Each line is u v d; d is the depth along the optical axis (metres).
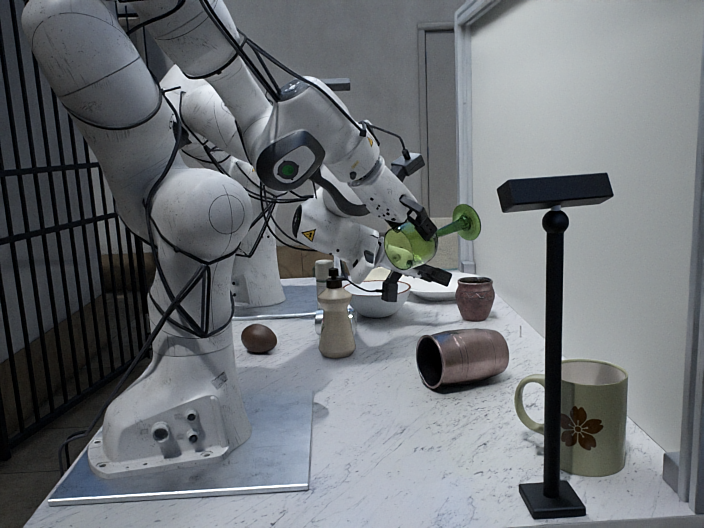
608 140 1.022
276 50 5.365
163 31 0.905
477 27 1.845
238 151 1.345
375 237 1.430
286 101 1.015
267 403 1.085
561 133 1.225
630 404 0.991
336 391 1.149
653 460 0.870
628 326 0.985
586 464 0.833
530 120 1.408
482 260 1.930
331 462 0.901
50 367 3.356
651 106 0.881
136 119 0.803
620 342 1.016
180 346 0.892
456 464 0.881
